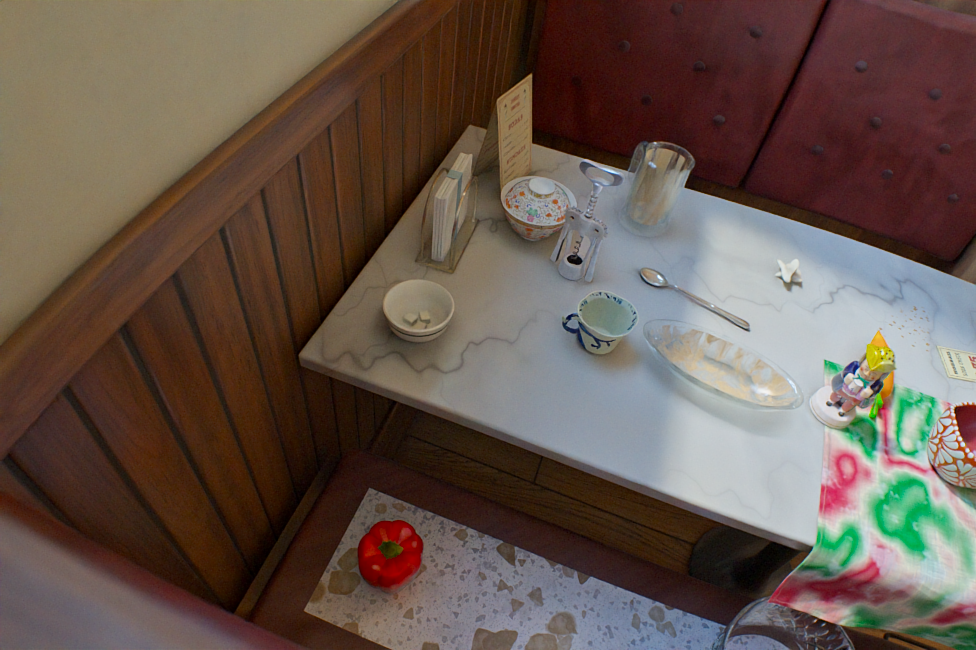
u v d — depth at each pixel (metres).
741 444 0.745
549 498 1.472
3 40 0.306
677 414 0.763
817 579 0.686
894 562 0.657
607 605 0.867
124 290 0.439
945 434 0.718
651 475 0.703
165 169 0.470
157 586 0.291
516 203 0.893
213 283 0.575
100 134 0.395
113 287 0.427
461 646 0.810
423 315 0.797
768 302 0.916
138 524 0.577
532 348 0.806
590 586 0.882
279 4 0.533
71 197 0.389
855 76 1.156
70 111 0.364
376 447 1.305
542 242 0.949
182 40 0.437
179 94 0.456
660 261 0.950
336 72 0.626
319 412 0.952
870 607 0.690
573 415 0.744
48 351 0.384
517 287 0.878
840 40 1.121
